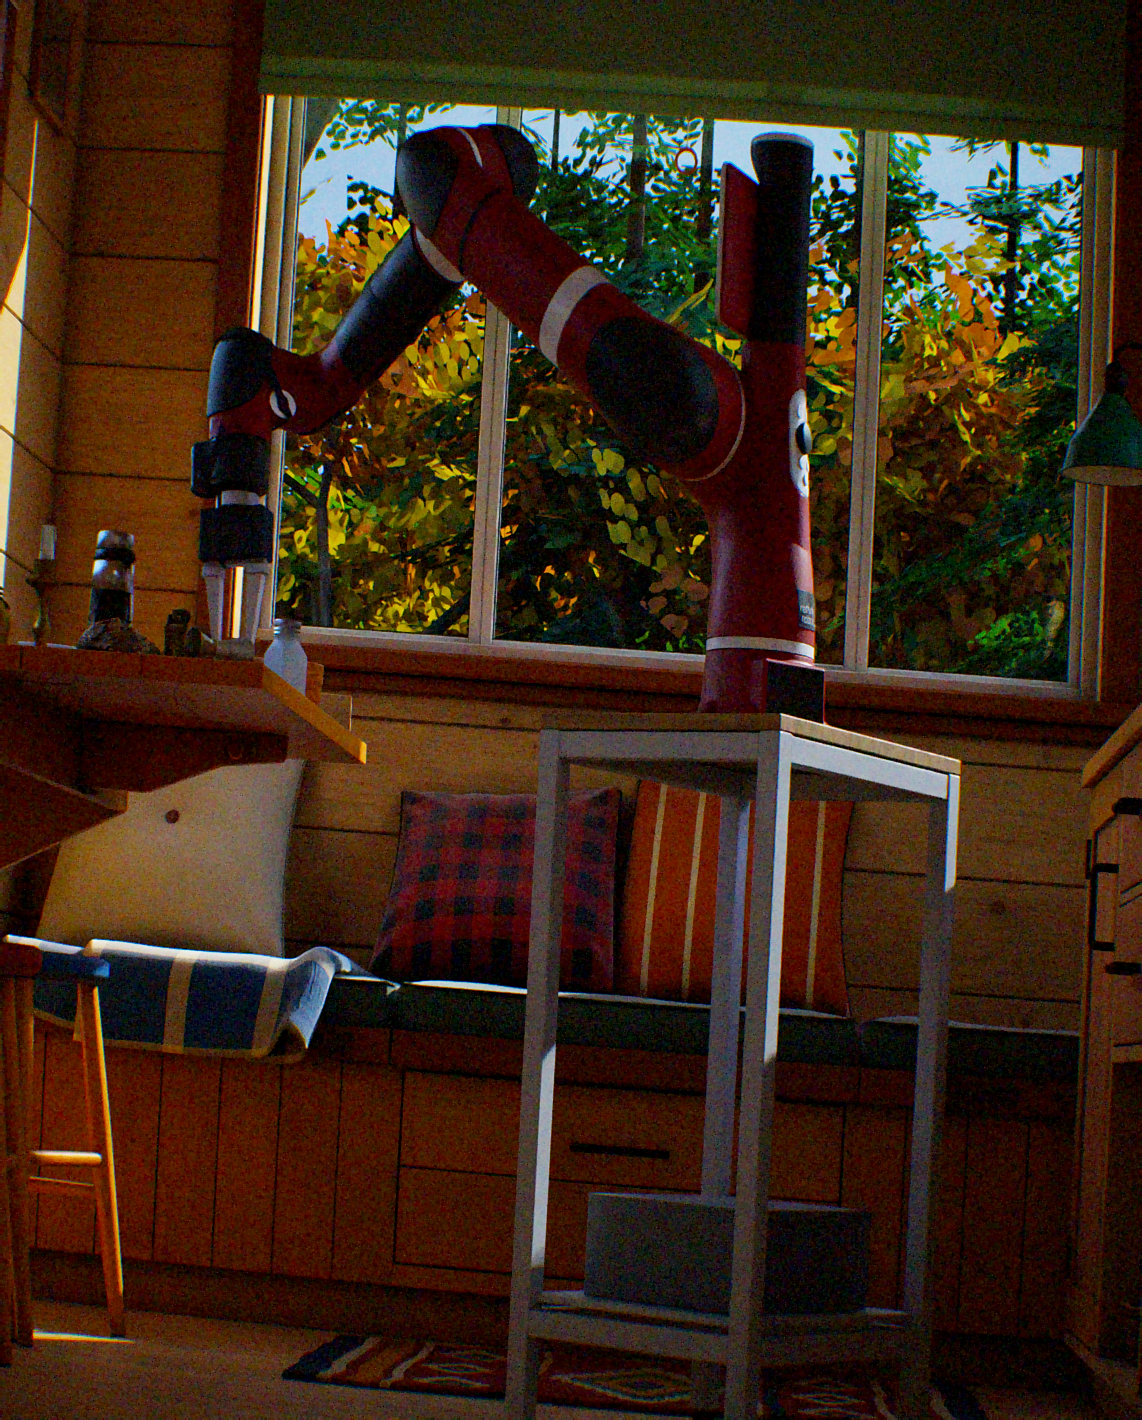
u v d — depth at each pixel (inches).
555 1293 151.15
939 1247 197.13
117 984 200.63
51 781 174.65
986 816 223.03
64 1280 204.11
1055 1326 196.14
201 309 230.47
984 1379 198.61
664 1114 199.20
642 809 222.64
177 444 229.90
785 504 154.09
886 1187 197.68
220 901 217.66
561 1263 199.10
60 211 227.69
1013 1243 196.74
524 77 228.27
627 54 227.74
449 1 229.15
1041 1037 196.97
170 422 230.07
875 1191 197.72
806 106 226.08
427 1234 199.95
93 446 230.44
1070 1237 193.25
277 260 233.65
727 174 152.74
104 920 218.23
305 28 229.94
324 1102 201.09
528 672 224.93
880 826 223.63
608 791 224.57
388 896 226.27
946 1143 197.55
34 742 169.93
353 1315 202.35
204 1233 201.16
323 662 226.25
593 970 213.02
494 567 231.54
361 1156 200.65
